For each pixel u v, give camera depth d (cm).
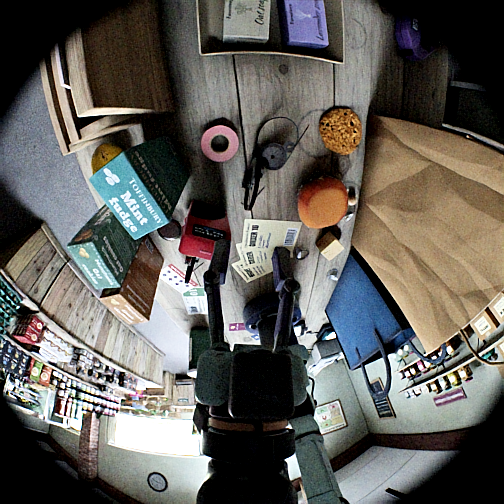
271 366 6.2
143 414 309.9
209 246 22.9
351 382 364.4
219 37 14.0
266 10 10.3
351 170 30.1
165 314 203.3
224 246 14.5
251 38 13.2
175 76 16.9
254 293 48.8
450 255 15.4
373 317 35.8
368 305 37.7
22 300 70.0
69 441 205.4
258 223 34.9
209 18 11.7
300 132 25.0
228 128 22.3
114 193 12.9
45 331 91.4
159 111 14.7
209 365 7.6
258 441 5.0
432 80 16.6
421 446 110.6
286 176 29.7
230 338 65.0
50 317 93.7
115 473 181.6
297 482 197.0
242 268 42.0
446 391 112.1
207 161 26.1
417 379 165.9
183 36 13.1
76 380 121.0
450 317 15.5
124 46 6.1
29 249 83.3
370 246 33.8
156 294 43.6
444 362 126.8
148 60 10.2
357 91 20.5
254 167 24.7
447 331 15.9
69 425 257.2
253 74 18.5
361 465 174.0
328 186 26.6
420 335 21.5
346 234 40.3
